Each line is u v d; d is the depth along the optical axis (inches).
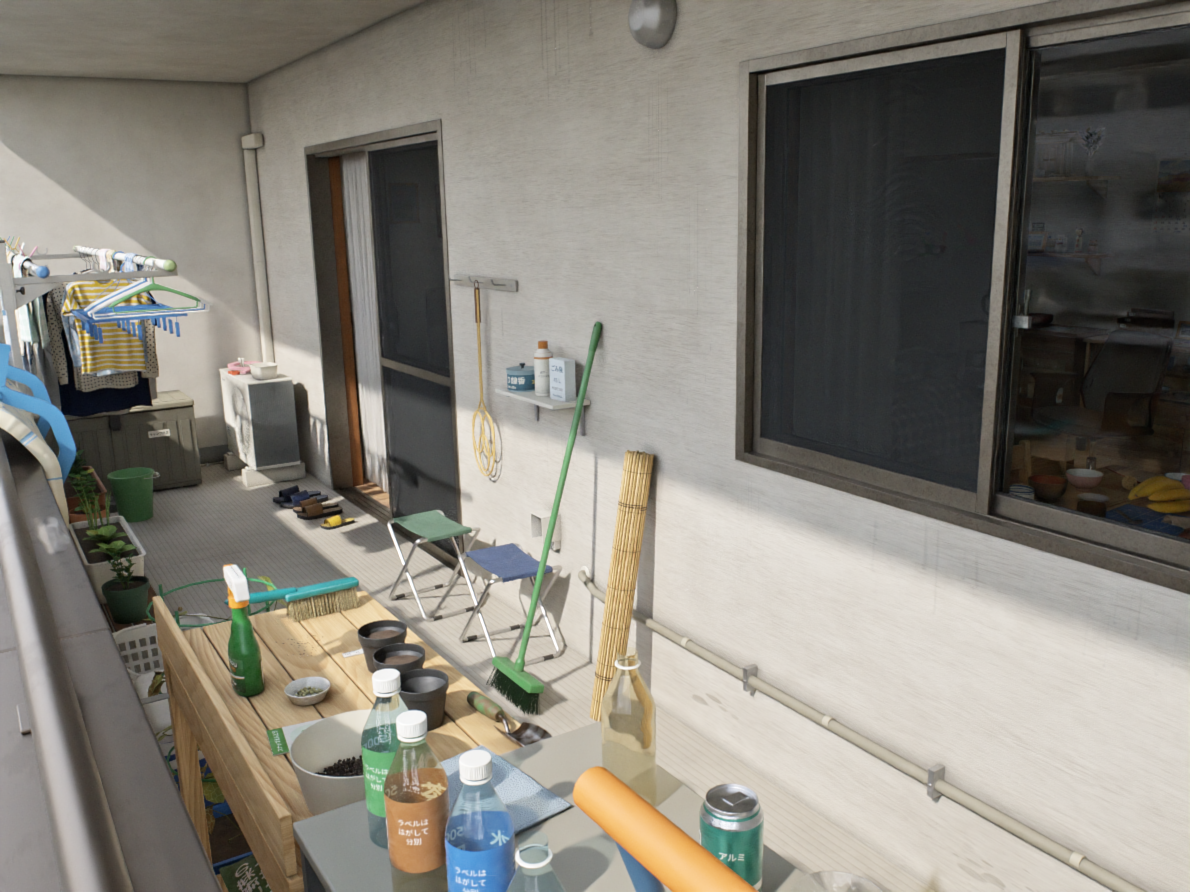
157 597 83.03
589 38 127.75
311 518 223.32
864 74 93.06
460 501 182.36
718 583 121.08
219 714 63.42
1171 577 73.88
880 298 95.29
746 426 112.81
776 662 113.99
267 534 213.80
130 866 33.58
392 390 207.08
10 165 237.36
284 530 216.27
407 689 69.68
